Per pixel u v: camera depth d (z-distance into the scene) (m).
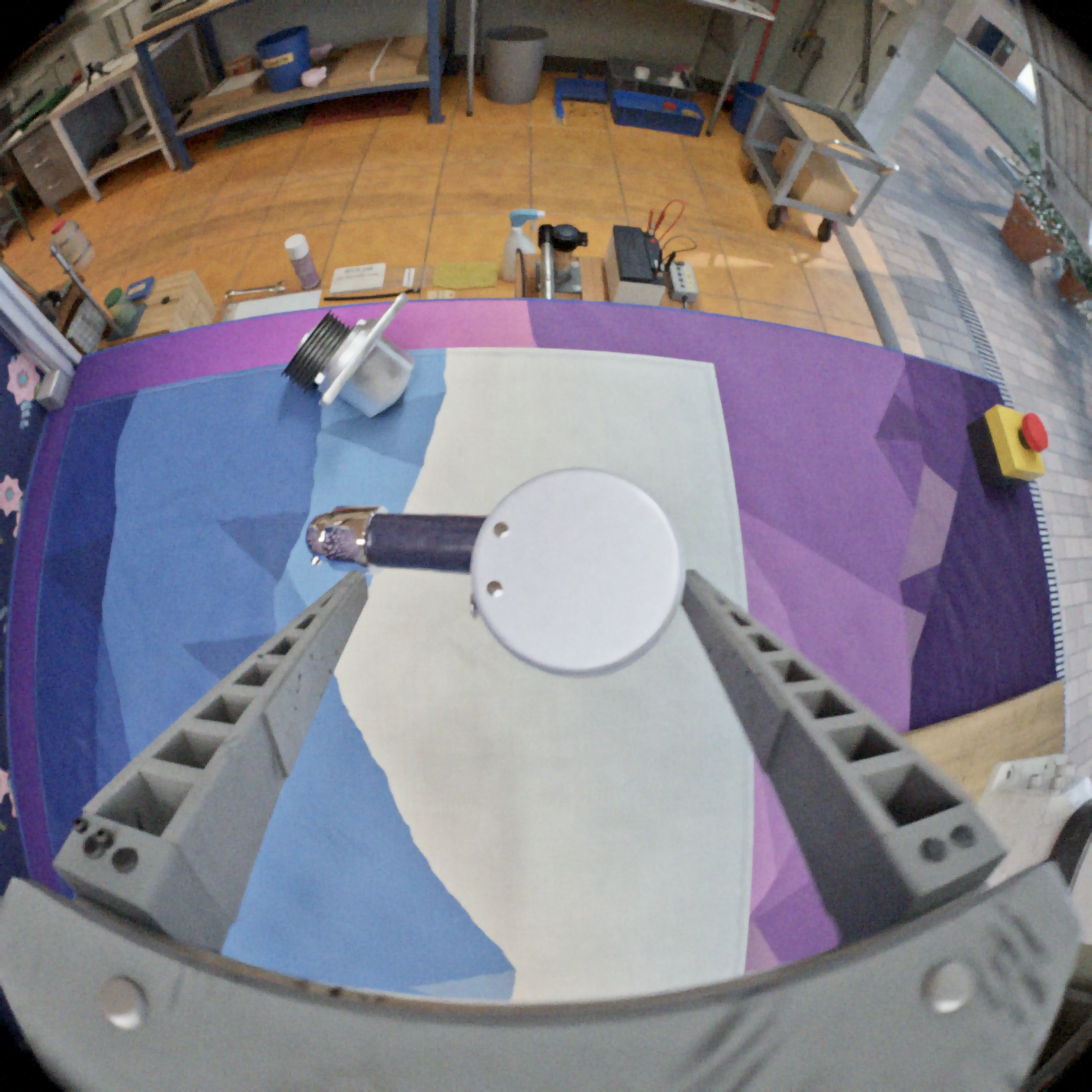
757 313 1.544
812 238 1.708
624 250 0.866
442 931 0.275
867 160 1.282
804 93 1.588
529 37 1.529
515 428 0.363
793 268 1.635
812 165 1.400
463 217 1.533
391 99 1.681
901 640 0.356
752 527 0.364
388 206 1.526
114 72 0.842
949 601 0.370
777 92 1.321
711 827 0.309
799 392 0.400
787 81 1.676
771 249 1.648
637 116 1.726
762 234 1.666
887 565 0.370
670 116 1.712
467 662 0.322
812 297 1.605
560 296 0.947
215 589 0.314
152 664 0.295
